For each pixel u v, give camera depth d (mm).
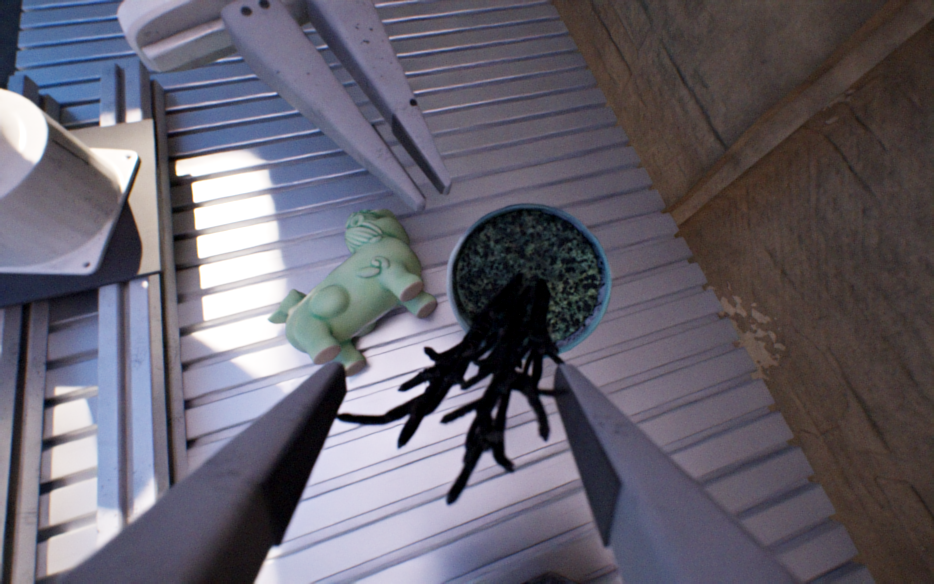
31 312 333
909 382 427
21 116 282
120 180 347
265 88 465
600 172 471
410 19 534
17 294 308
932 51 347
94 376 334
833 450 530
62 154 288
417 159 182
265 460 65
